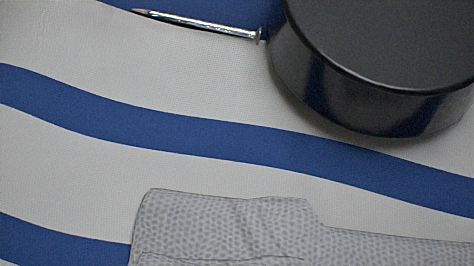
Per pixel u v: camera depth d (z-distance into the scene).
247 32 0.403
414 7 0.387
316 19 0.376
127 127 0.380
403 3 0.387
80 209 0.364
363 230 0.378
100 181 0.370
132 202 0.368
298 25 0.373
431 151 0.396
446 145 0.399
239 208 0.370
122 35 0.394
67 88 0.380
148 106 0.385
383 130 0.380
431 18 0.386
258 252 0.362
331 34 0.373
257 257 0.360
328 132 0.393
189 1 0.410
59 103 0.377
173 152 0.380
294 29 0.373
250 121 0.390
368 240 0.374
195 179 0.376
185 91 0.391
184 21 0.402
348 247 0.371
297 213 0.371
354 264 0.366
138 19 0.399
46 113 0.374
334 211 0.379
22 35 0.388
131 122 0.381
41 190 0.362
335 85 0.371
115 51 0.390
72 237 0.359
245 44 0.404
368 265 0.369
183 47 0.399
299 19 0.374
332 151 0.390
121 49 0.391
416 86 0.366
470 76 0.373
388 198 0.385
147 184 0.372
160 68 0.393
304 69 0.376
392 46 0.375
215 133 0.385
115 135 0.378
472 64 0.376
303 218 0.371
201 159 0.380
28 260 0.350
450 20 0.387
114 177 0.372
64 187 0.366
